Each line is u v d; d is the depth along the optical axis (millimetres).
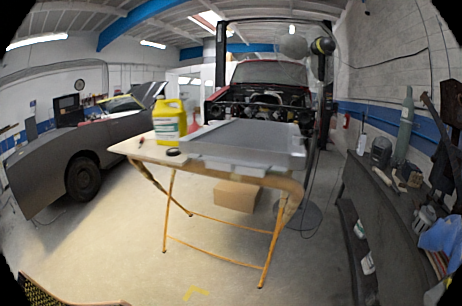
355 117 2902
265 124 984
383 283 389
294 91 2754
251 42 7251
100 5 1709
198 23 4658
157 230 1460
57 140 1080
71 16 1338
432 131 633
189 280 977
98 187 1867
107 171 2581
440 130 260
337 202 1762
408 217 457
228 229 1566
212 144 584
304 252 1228
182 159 646
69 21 1491
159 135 792
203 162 663
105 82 4666
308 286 881
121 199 1857
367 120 2303
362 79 2360
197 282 969
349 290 720
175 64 8704
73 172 1360
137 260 1056
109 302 395
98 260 896
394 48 1009
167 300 765
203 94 5953
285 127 924
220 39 3825
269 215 1767
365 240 1060
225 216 1756
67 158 1240
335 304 648
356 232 1169
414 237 324
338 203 1718
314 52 1166
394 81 1258
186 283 946
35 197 656
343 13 2318
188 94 9640
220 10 3708
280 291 884
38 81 1686
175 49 8198
